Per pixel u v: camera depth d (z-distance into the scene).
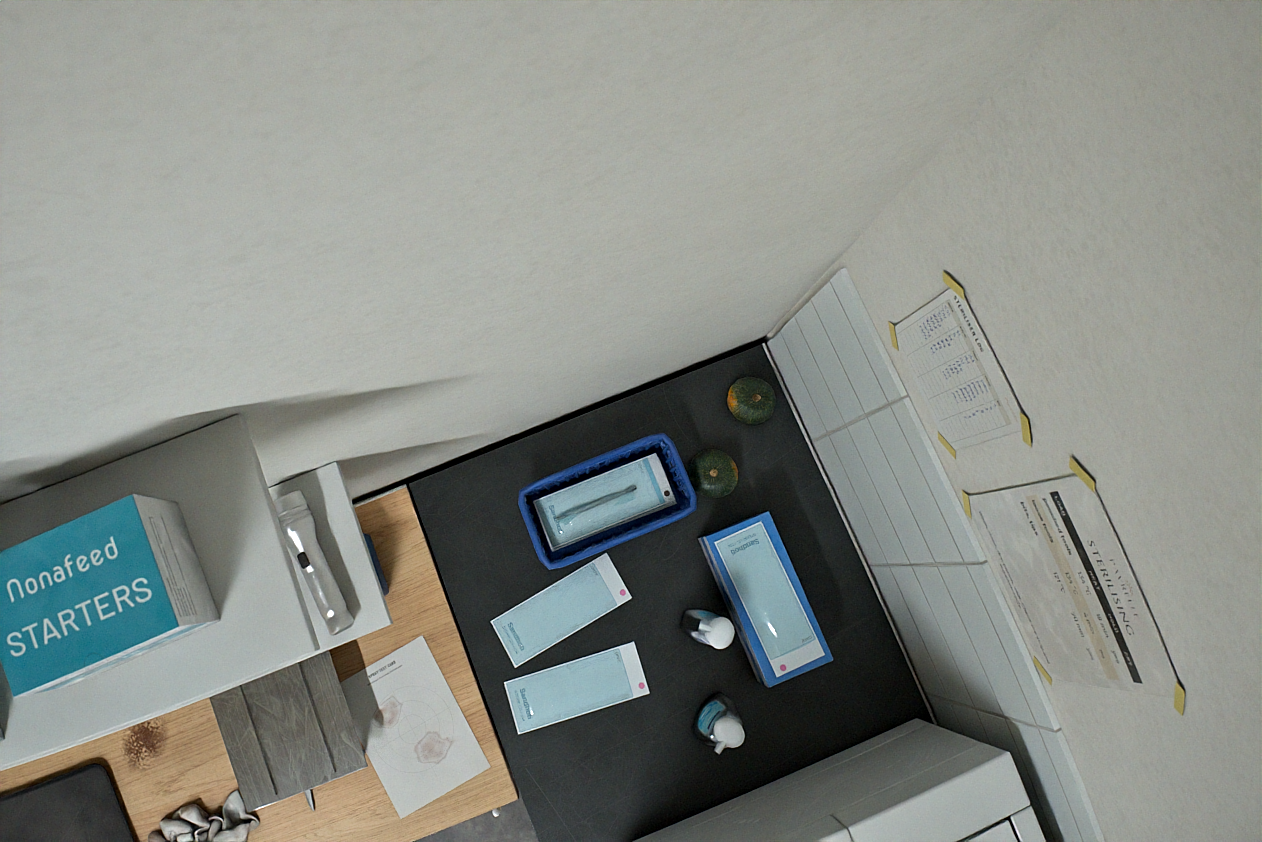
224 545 0.870
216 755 1.591
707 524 1.674
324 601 1.233
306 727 1.537
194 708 1.608
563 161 0.632
